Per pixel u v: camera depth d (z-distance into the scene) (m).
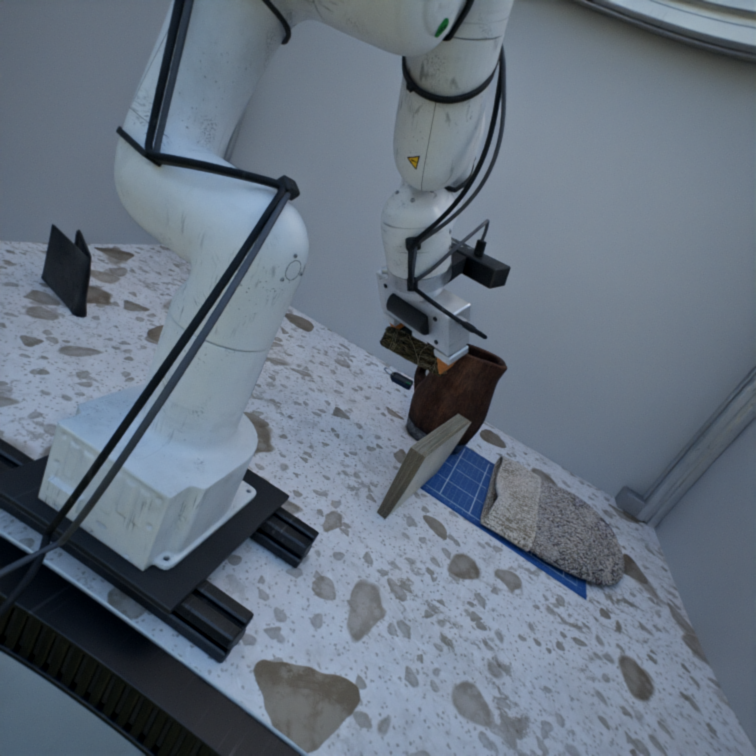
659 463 0.993
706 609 0.735
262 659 0.400
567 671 0.544
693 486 0.943
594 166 0.897
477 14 0.375
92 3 0.759
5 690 0.839
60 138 0.796
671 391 0.953
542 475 0.968
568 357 0.994
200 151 0.363
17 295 0.688
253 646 0.406
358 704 0.405
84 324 0.699
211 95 0.376
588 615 0.648
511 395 1.048
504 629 0.555
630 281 0.926
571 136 0.896
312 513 0.572
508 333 1.017
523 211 0.951
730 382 0.919
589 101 0.875
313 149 1.044
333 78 0.996
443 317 0.574
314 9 0.355
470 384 0.785
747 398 0.882
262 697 0.376
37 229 0.839
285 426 0.703
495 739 0.435
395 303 0.632
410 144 0.454
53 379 0.573
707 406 0.941
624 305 0.940
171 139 0.362
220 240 0.330
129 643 0.370
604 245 0.924
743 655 0.646
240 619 0.388
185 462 0.387
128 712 0.358
